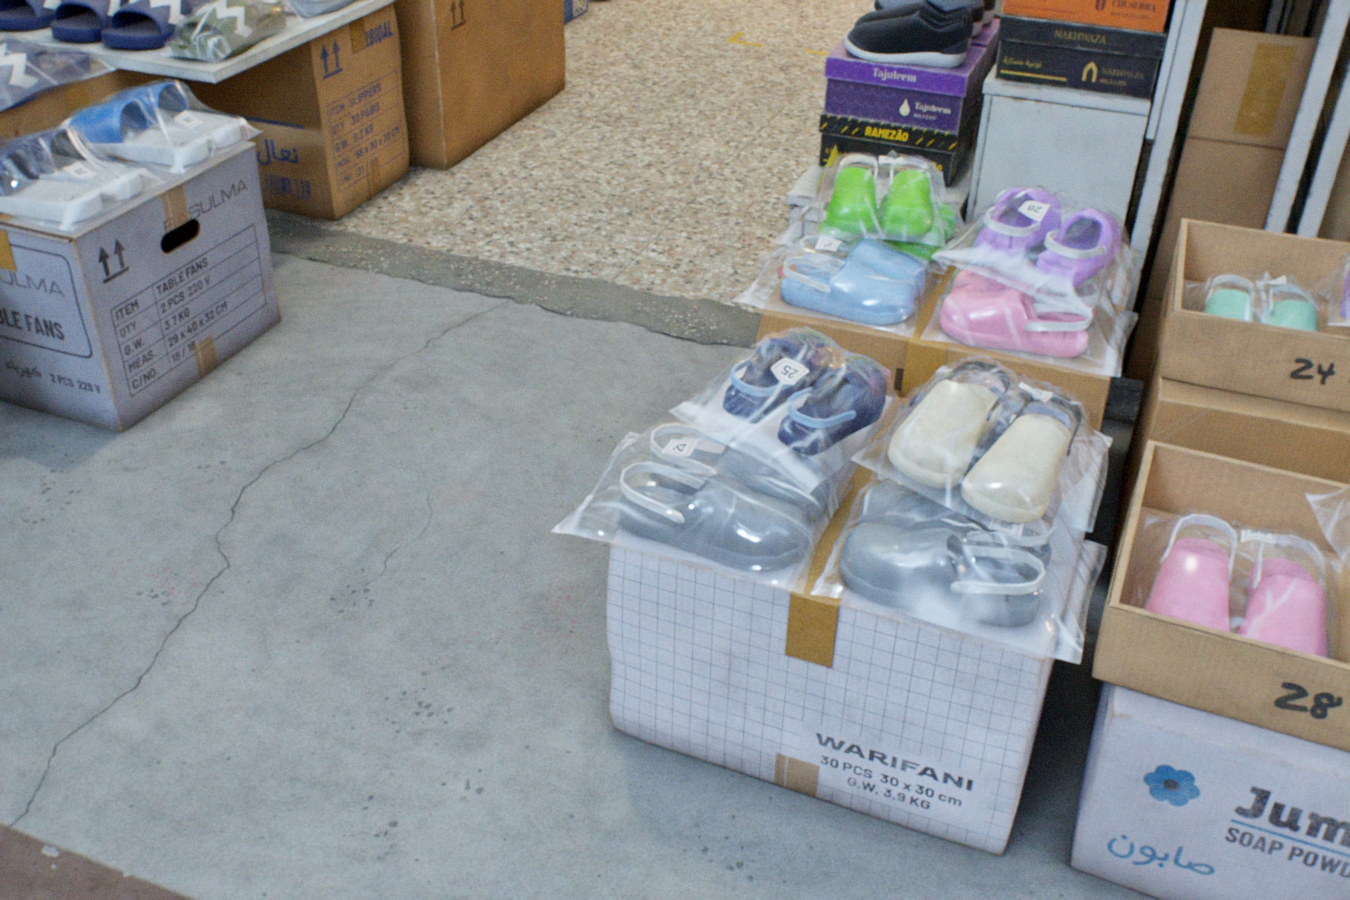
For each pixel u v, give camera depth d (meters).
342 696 1.503
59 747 1.429
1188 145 1.863
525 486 1.859
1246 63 1.764
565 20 3.802
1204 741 1.173
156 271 1.940
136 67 2.165
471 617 1.622
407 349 2.183
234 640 1.578
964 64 2.024
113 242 1.846
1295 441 1.485
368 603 1.640
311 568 1.696
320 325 2.247
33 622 1.598
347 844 1.327
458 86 2.810
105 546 1.726
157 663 1.542
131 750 1.428
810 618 1.260
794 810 1.376
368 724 1.467
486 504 1.821
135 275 1.901
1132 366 2.130
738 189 2.791
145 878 1.288
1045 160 1.894
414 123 2.808
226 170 2.035
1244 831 1.205
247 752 1.428
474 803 1.375
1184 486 1.422
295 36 2.290
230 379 2.090
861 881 1.302
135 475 1.863
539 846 1.330
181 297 2.004
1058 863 1.325
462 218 2.636
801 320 1.638
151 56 2.175
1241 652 1.152
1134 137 1.832
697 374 2.133
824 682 1.296
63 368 1.921
